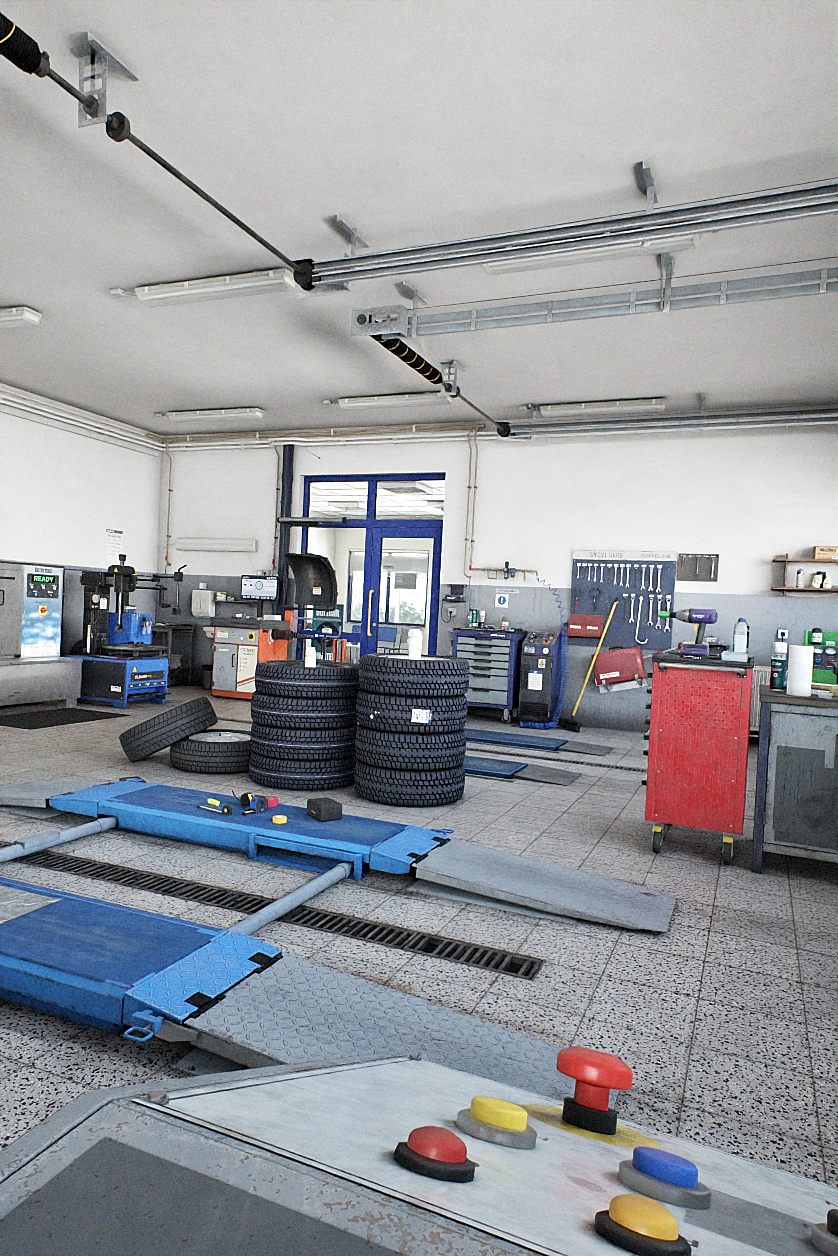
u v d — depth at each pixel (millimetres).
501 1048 2081
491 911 3145
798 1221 331
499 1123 342
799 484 7852
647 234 4014
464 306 5760
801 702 3738
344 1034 2059
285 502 9997
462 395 8097
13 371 8157
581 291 5403
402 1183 255
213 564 10608
